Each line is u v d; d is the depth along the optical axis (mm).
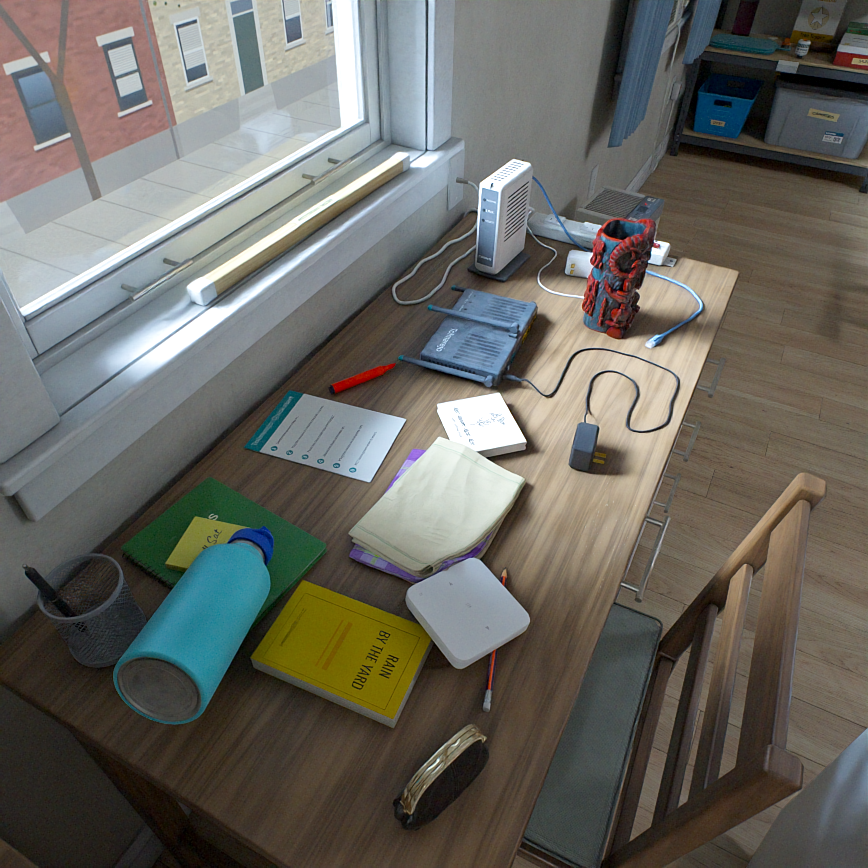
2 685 753
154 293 927
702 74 3823
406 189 1221
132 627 782
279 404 1066
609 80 2320
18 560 779
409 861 620
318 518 906
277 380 1128
